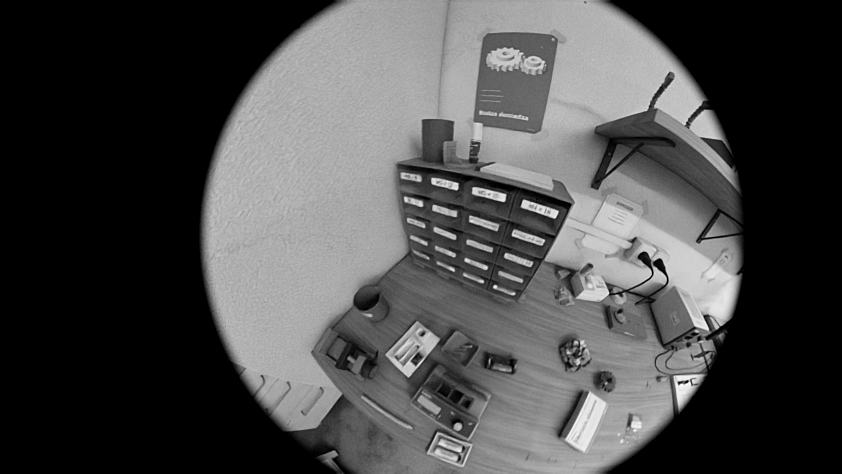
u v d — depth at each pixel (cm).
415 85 27.8
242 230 8.2
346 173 23.7
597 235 40.4
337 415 38.5
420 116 35.0
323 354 19.1
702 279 23.1
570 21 12.3
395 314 33.3
